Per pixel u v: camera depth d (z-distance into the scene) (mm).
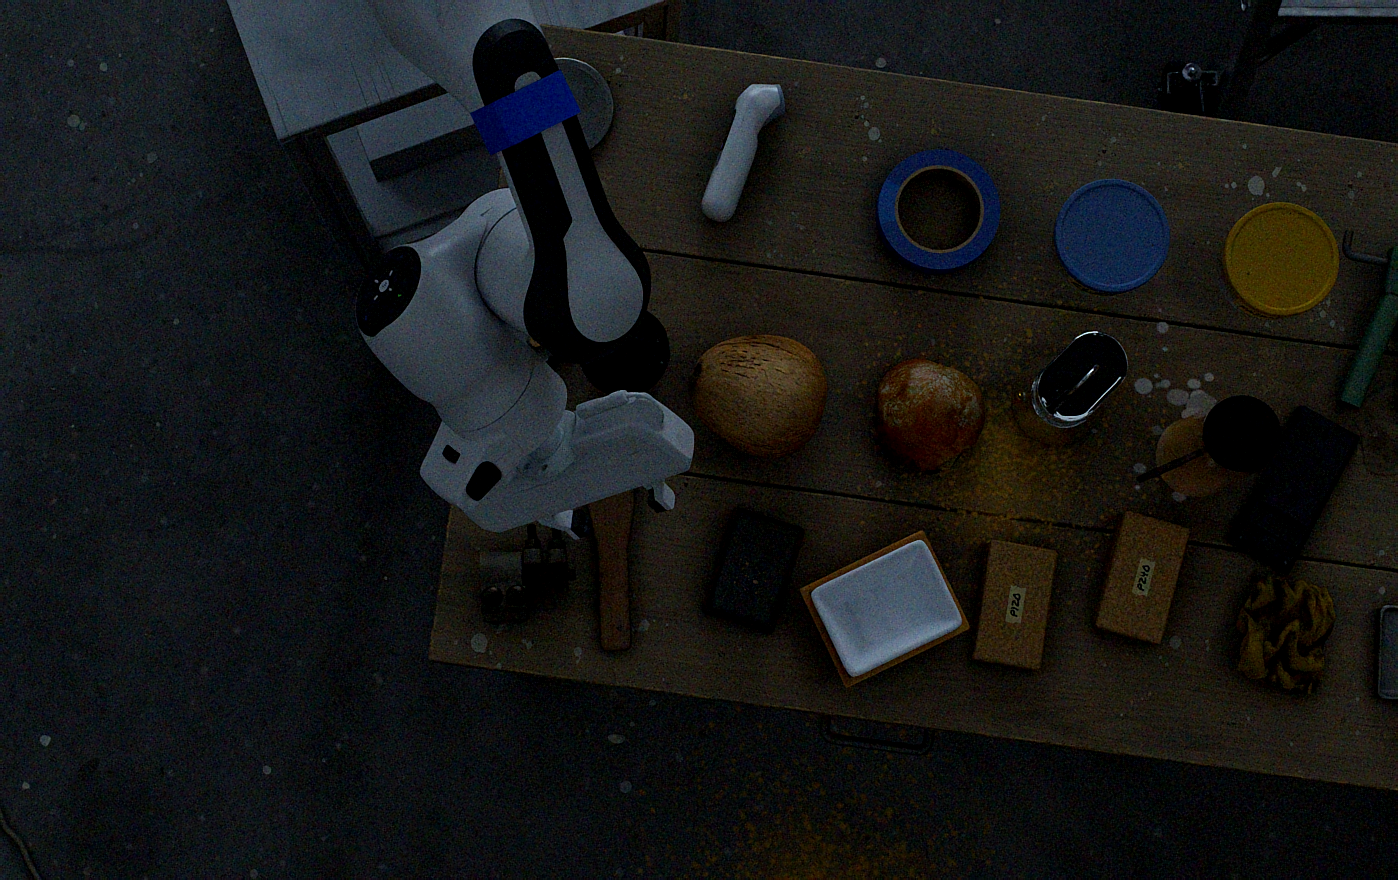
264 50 2384
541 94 1755
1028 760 3084
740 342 2223
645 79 2332
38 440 3089
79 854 3030
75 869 3027
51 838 3031
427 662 3073
